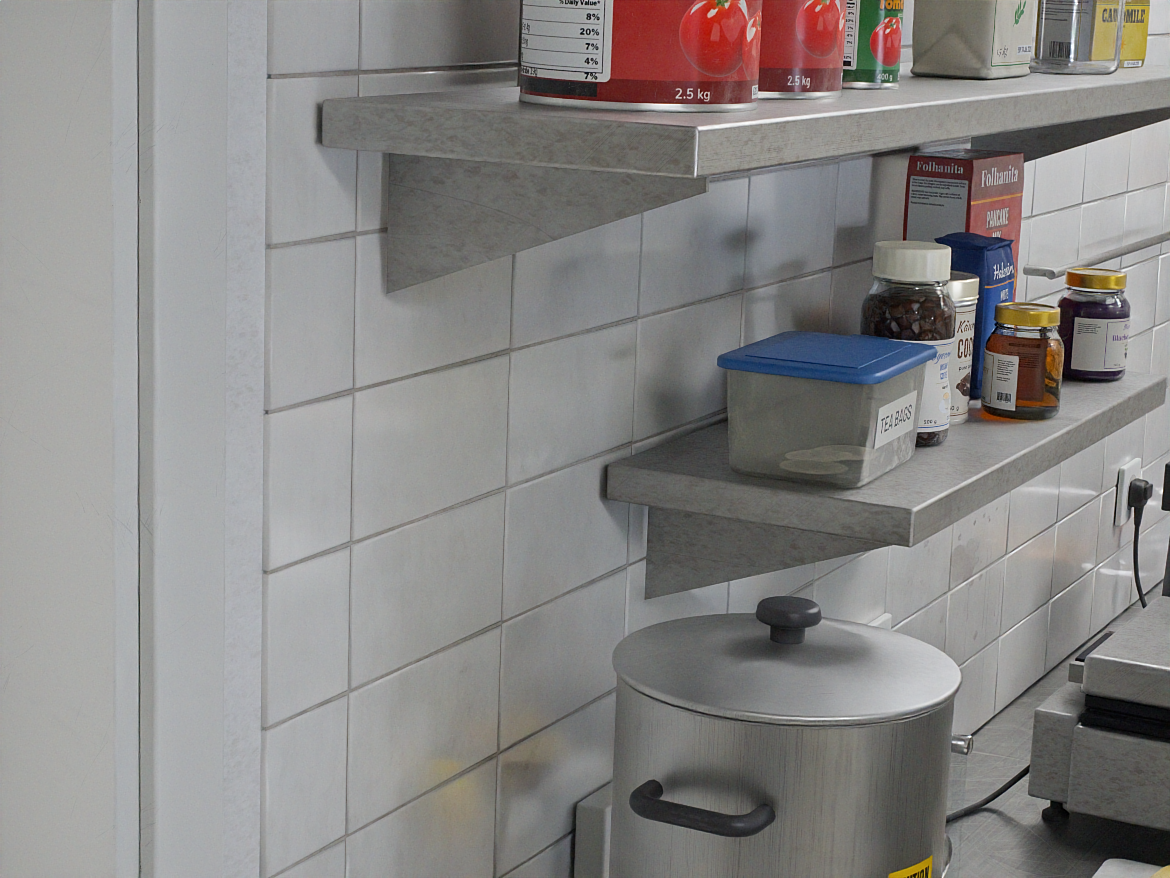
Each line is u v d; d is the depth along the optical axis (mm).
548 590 1799
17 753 1399
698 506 1811
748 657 1550
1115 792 2471
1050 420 2087
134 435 1339
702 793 1509
